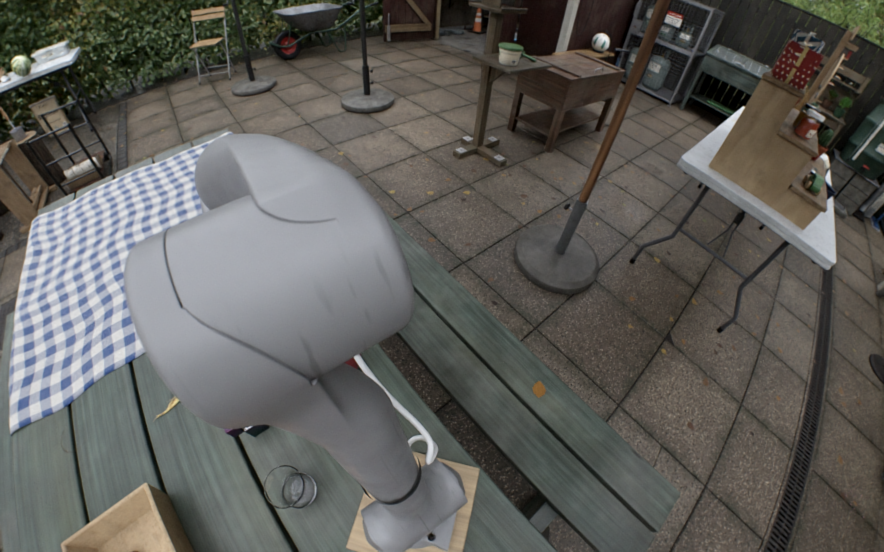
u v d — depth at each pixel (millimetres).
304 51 4030
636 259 1867
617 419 1248
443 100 3070
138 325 62
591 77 2230
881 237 2610
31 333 485
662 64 3760
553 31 3272
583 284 1633
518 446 762
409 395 532
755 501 1018
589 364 1405
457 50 4373
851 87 2464
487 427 787
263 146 107
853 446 1143
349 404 133
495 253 1789
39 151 1698
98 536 300
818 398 1331
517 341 953
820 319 1697
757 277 1885
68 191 1874
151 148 2276
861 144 2439
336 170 95
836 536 886
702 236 2094
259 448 448
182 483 394
